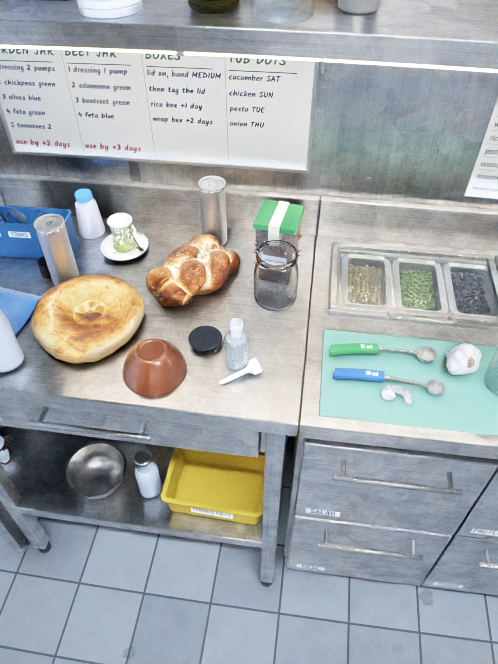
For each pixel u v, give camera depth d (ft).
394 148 3.721
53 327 3.362
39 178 4.238
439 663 4.812
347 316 3.640
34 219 3.876
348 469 3.506
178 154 3.943
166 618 5.084
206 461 5.008
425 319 3.388
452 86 3.374
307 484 3.718
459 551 4.152
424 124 3.572
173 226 4.344
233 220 4.263
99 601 5.186
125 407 3.167
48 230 3.449
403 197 3.981
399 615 5.096
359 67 3.373
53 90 3.716
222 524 4.642
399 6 2.498
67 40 2.414
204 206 3.887
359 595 5.225
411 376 3.285
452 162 3.733
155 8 2.473
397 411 3.108
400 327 3.569
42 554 5.497
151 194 4.193
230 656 4.862
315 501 3.878
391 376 3.195
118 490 4.859
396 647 4.906
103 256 4.083
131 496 4.820
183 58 3.446
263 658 4.850
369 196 4.015
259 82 3.491
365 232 4.174
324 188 4.019
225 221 4.030
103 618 5.080
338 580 5.324
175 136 3.844
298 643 4.935
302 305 3.713
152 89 3.620
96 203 4.134
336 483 3.655
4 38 2.443
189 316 3.641
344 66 3.381
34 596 5.213
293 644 4.929
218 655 4.867
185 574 5.366
